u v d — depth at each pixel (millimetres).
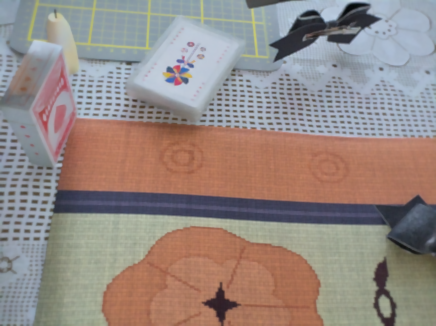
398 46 465
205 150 369
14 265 305
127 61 402
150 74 374
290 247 338
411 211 356
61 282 302
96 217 328
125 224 328
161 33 423
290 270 330
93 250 316
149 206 338
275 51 433
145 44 413
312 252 339
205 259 324
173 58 385
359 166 383
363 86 431
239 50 402
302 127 397
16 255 308
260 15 454
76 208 329
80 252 314
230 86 407
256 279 323
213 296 312
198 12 443
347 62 443
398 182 380
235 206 348
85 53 398
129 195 340
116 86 391
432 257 351
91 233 321
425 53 466
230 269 323
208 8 448
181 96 370
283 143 383
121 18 425
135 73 401
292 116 401
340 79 433
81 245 316
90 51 400
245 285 319
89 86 387
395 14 489
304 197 360
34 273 304
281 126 394
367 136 402
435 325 325
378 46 461
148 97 382
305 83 422
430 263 349
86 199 333
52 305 294
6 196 327
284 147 381
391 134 409
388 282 336
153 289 308
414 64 456
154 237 327
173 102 373
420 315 327
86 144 356
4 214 321
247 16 450
